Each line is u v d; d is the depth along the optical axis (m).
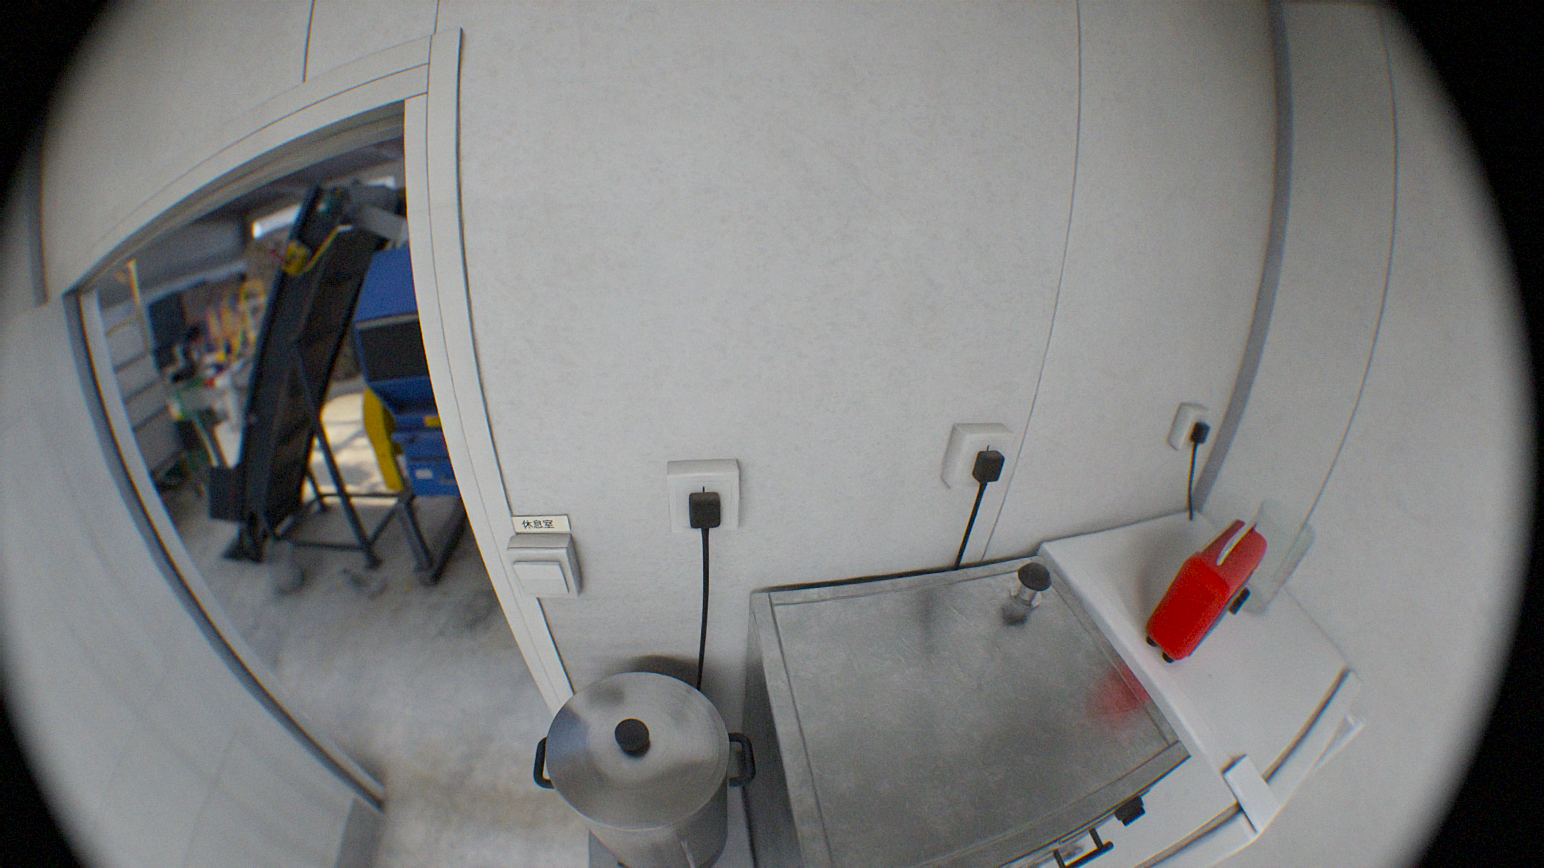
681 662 0.757
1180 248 0.503
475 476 0.533
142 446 1.752
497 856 1.150
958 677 0.479
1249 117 0.377
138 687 0.325
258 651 1.593
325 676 1.633
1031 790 0.339
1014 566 0.648
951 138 0.420
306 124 0.285
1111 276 0.518
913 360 0.546
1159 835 0.327
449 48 0.296
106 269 0.245
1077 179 0.448
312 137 0.311
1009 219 0.471
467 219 0.398
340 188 1.479
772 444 0.576
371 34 0.262
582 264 0.444
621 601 0.670
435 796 1.299
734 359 0.518
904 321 0.521
